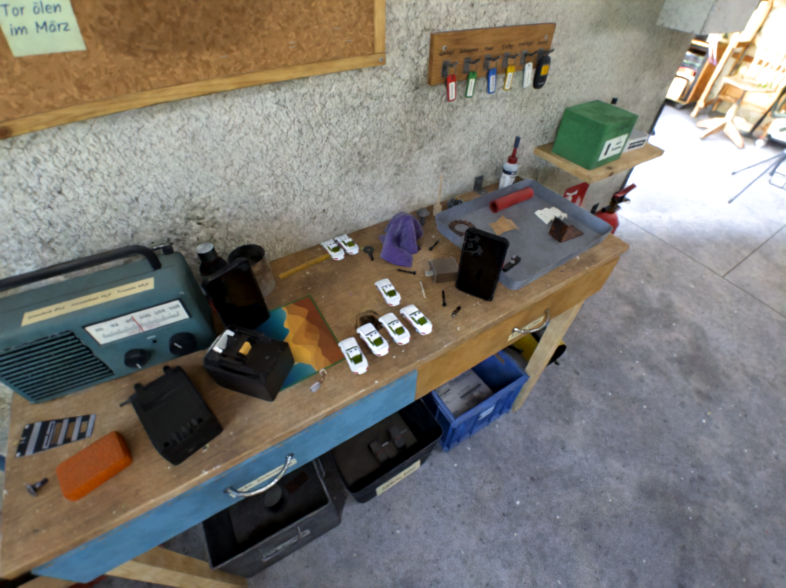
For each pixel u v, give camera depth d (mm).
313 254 790
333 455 1343
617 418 1462
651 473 1308
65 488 426
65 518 425
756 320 1844
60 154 467
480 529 1183
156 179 557
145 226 592
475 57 707
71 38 391
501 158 976
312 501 1231
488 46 706
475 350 712
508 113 881
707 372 1618
